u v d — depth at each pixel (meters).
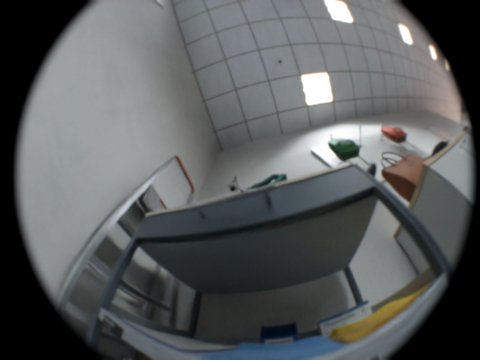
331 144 1.083
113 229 0.457
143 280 0.499
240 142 2.634
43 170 0.140
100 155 0.463
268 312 0.408
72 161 0.296
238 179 1.499
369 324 0.083
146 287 0.493
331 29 1.436
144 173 0.780
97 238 0.271
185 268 0.375
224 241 0.289
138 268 0.508
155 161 0.914
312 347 0.097
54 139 0.192
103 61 0.391
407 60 1.181
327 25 1.404
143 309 0.374
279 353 0.106
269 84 2.122
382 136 1.138
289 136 2.266
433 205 0.181
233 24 1.564
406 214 0.135
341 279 0.415
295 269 0.368
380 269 0.345
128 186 0.628
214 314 0.439
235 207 0.326
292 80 2.066
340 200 0.240
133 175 0.682
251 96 2.234
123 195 0.579
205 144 2.036
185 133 1.480
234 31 1.641
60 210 0.205
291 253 0.317
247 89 2.176
